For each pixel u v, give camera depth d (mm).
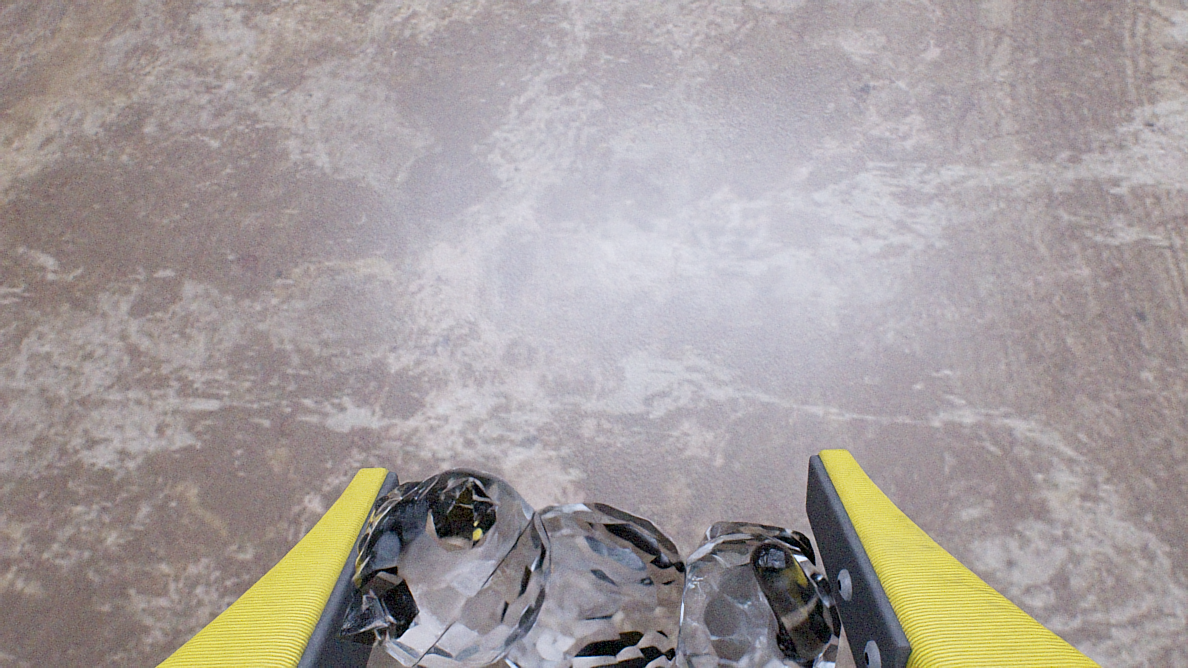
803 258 129
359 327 128
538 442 121
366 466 120
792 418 120
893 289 127
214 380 126
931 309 125
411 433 122
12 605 116
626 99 141
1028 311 124
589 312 127
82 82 147
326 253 133
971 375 121
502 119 140
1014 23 143
